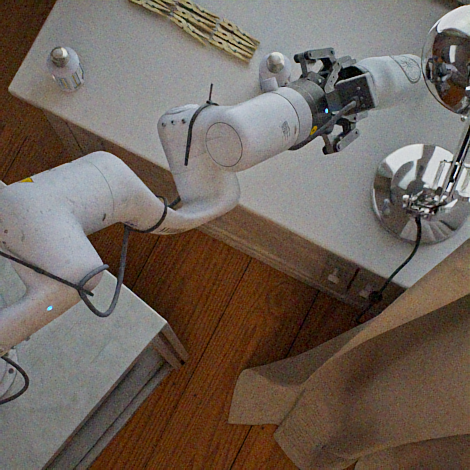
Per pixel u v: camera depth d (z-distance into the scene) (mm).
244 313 2607
